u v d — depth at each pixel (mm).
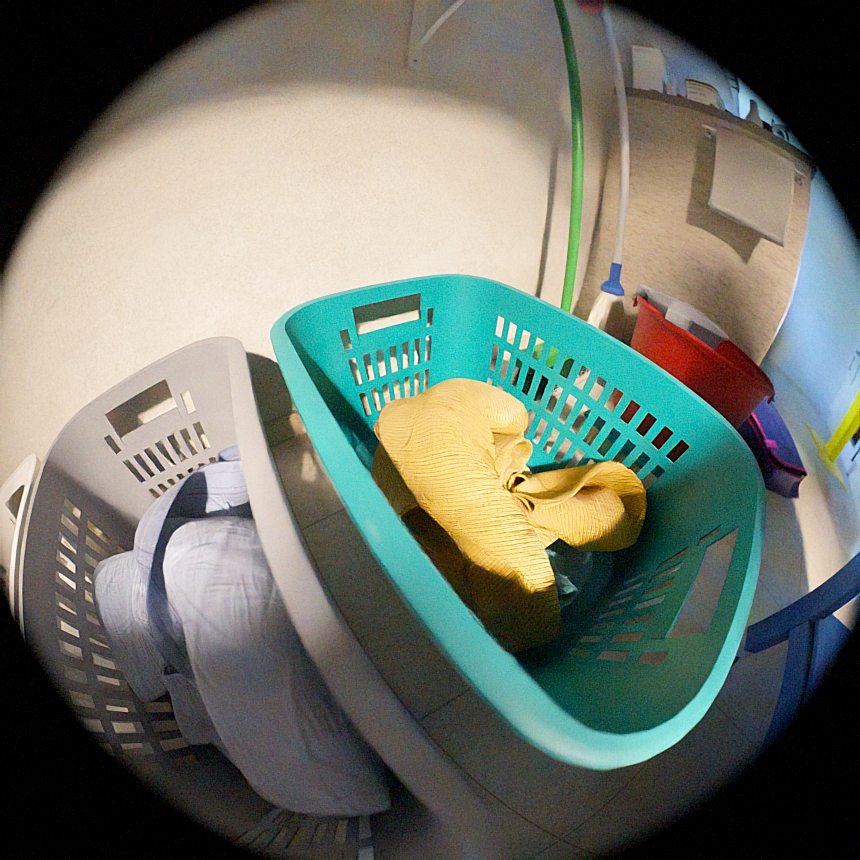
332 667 81
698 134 202
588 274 738
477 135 314
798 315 964
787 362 1263
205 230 217
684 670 81
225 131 138
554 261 636
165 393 298
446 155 323
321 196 282
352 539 372
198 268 242
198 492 202
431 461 308
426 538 325
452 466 295
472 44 153
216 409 311
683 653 95
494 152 352
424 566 117
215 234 230
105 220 100
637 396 297
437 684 242
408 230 392
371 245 377
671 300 479
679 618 268
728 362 301
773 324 314
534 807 101
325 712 94
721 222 319
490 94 253
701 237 392
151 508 145
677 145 277
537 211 497
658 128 280
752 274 315
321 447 162
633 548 323
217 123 122
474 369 520
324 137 220
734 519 158
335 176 272
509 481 346
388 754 57
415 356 579
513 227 497
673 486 276
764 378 324
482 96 253
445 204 391
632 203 499
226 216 224
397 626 292
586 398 360
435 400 339
